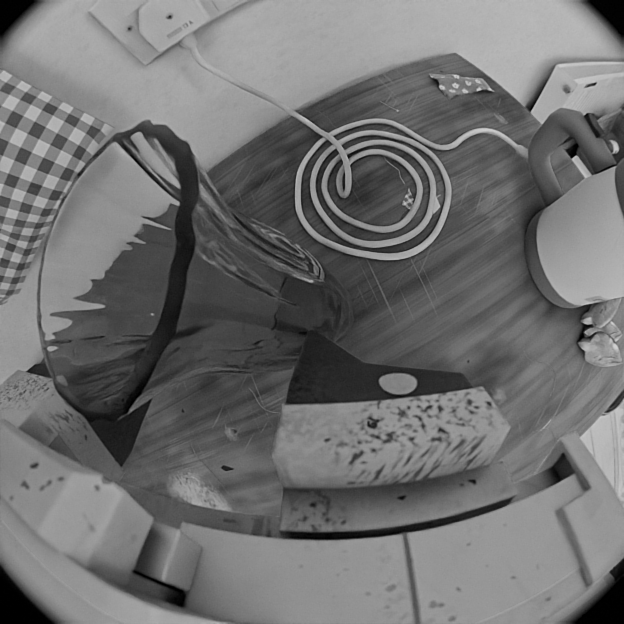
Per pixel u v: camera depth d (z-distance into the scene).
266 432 0.237
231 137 0.270
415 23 0.178
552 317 0.182
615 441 0.612
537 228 0.171
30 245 0.153
